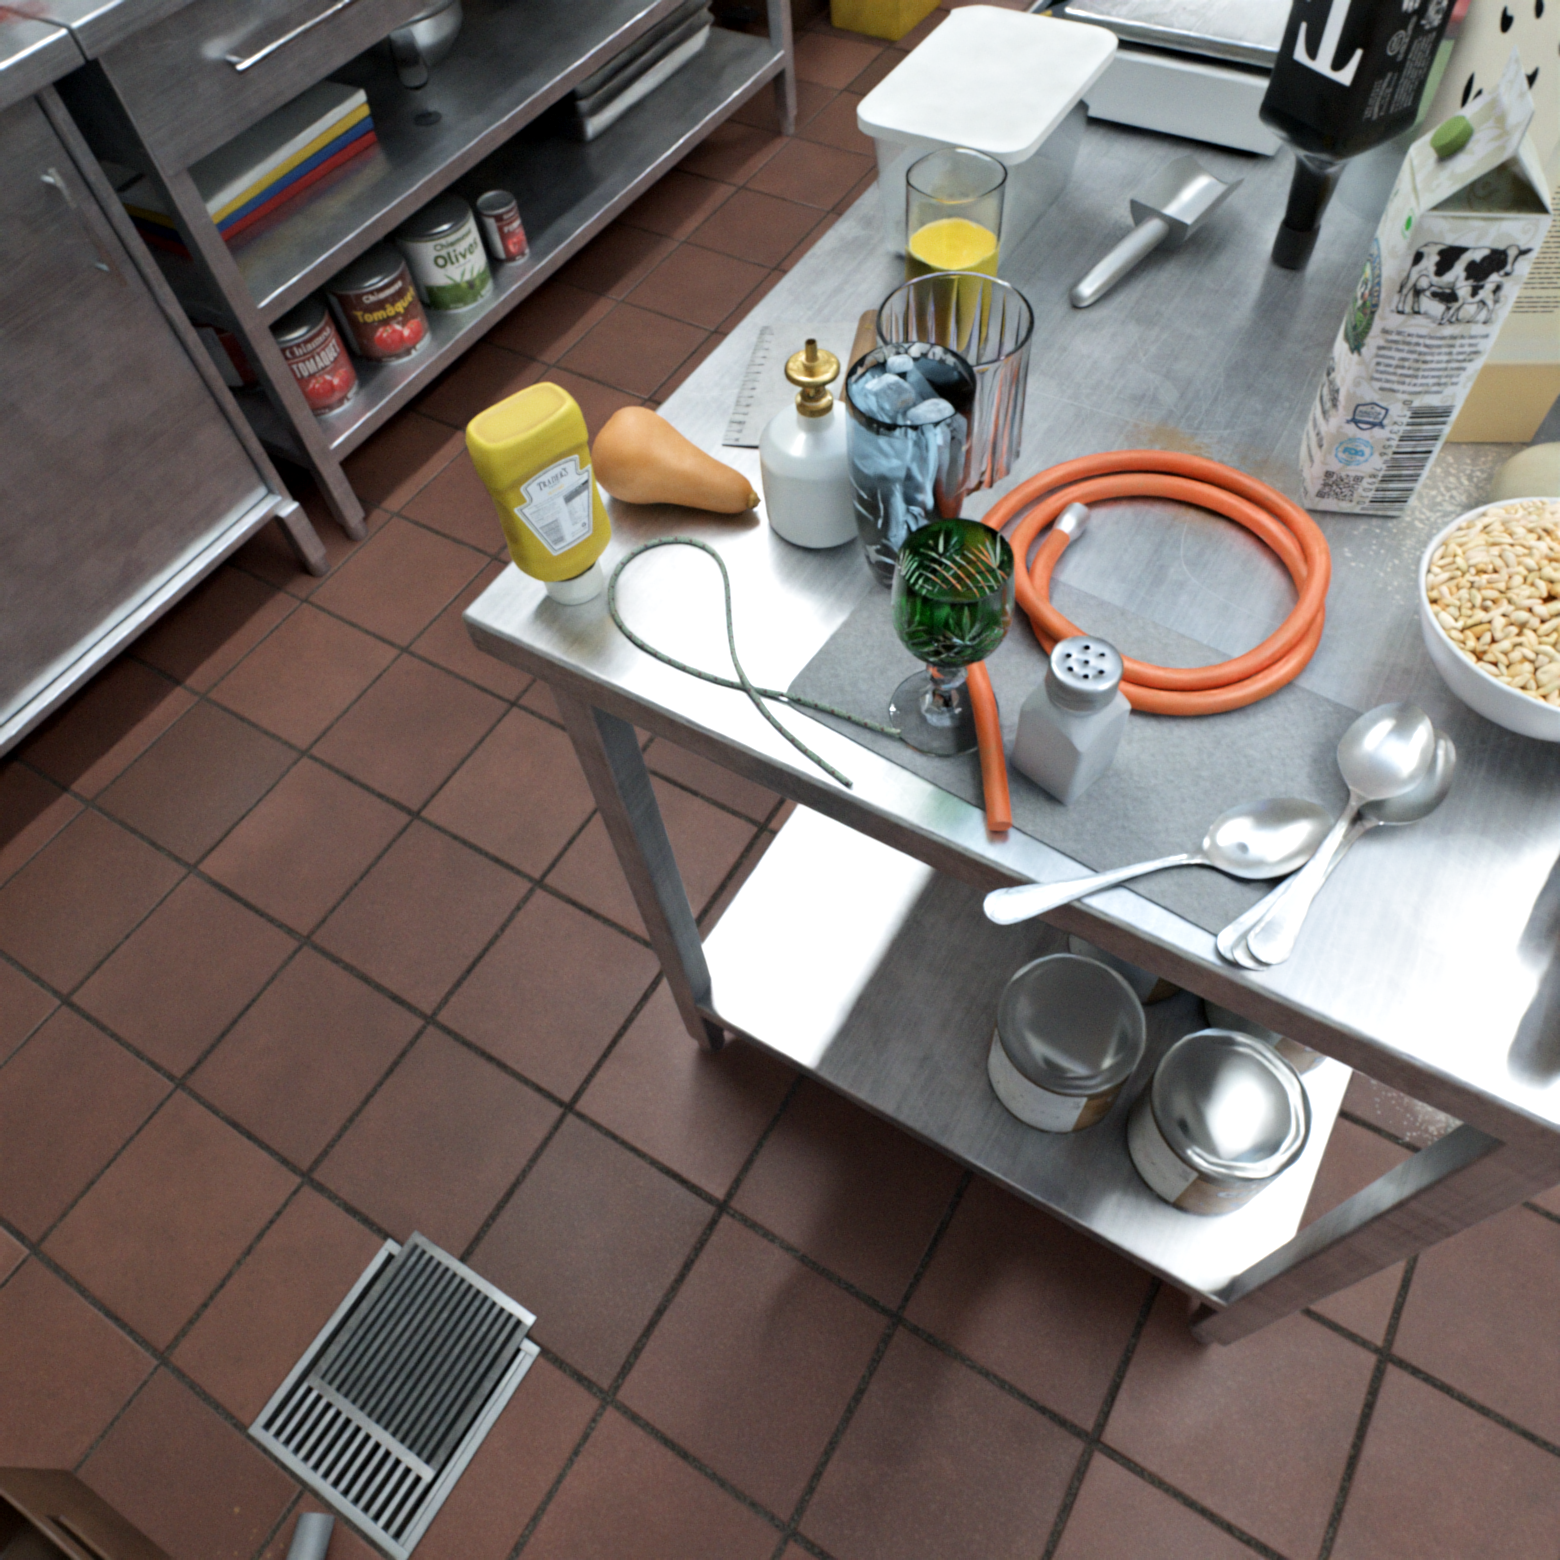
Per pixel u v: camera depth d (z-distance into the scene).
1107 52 0.894
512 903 1.680
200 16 1.493
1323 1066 1.266
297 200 1.904
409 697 1.911
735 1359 1.325
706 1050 1.519
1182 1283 1.160
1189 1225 1.185
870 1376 1.308
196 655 1.997
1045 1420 1.270
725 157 2.786
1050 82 0.878
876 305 0.938
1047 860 0.643
